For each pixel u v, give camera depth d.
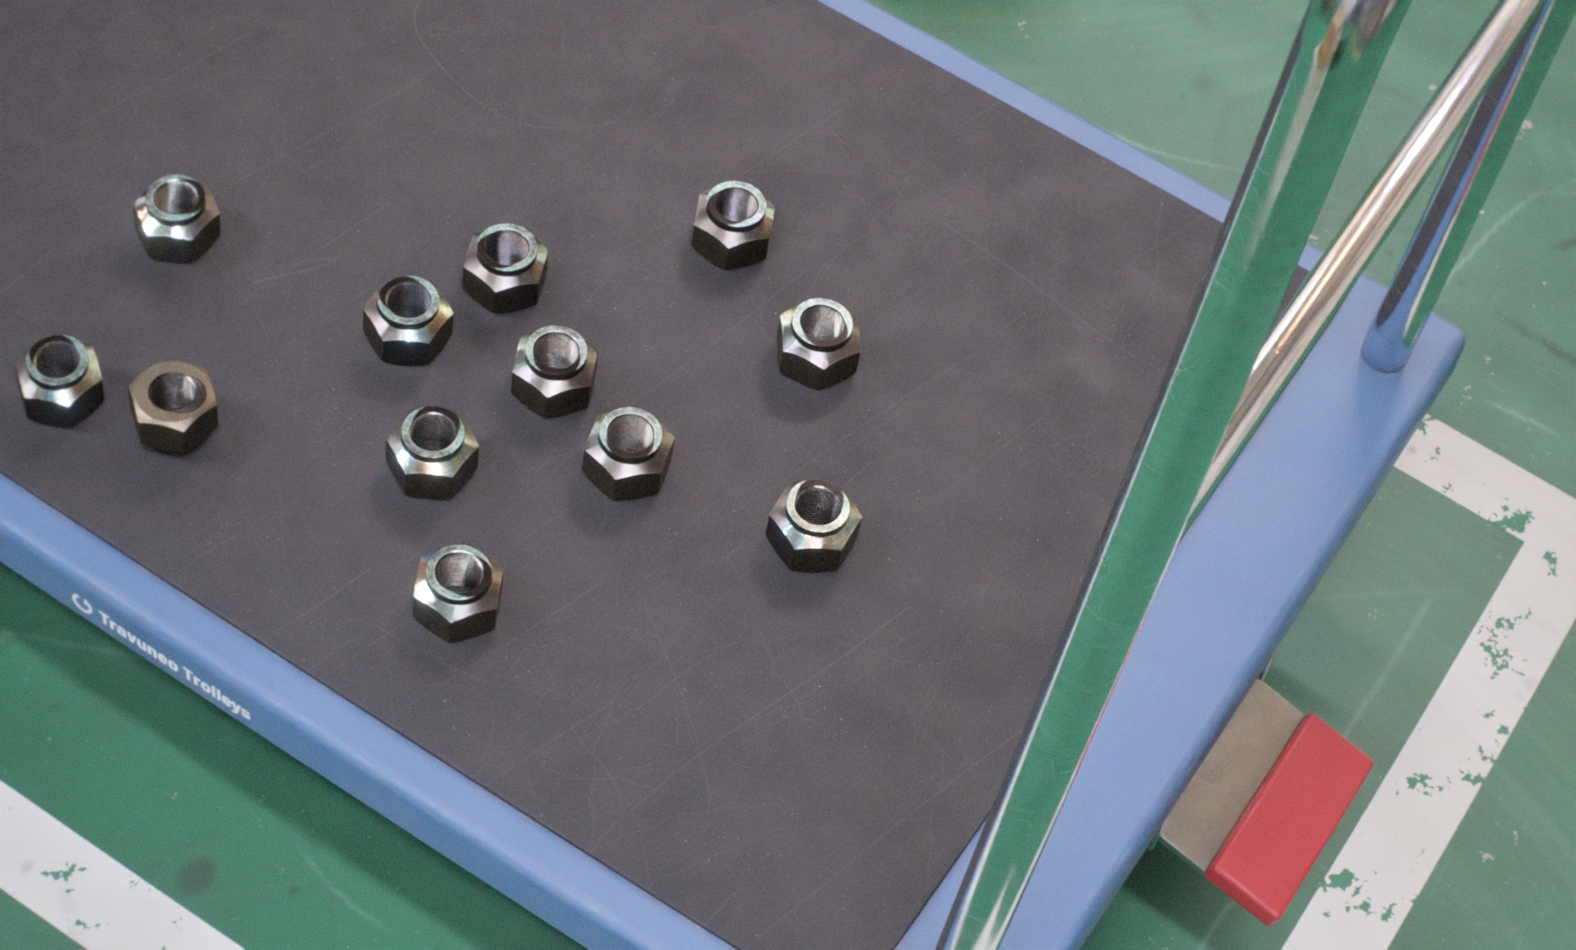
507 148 1.684
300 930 1.606
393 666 1.485
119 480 1.528
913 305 1.653
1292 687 1.768
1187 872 1.689
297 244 1.628
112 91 1.676
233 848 1.629
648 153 1.693
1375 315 1.658
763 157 1.701
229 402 1.564
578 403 1.578
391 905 1.621
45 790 1.634
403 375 1.586
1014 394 1.626
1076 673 1.138
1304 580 1.583
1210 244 1.703
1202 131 2.013
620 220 1.663
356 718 1.469
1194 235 1.706
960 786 1.483
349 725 1.467
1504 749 1.760
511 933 1.620
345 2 1.733
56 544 1.505
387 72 1.706
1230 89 2.039
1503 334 1.943
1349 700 1.767
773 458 1.583
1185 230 1.707
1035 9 2.060
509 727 1.473
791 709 1.497
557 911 1.441
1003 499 1.585
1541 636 1.809
